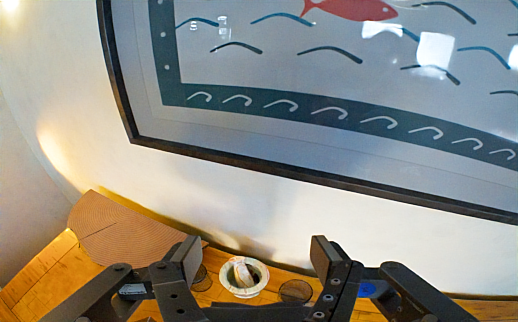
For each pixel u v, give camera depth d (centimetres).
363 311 40.7
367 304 42.2
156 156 43.3
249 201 41.9
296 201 37.3
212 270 52.4
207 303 44.1
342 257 10.6
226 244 59.9
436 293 5.8
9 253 76.6
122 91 30.6
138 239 53.0
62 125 52.5
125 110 32.6
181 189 48.1
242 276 42.5
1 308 27.4
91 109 41.5
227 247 61.2
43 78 41.5
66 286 41.1
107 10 21.0
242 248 58.0
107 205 60.7
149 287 8.2
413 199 24.3
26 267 41.9
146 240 53.1
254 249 55.9
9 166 76.5
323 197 34.5
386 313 7.1
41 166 95.2
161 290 6.4
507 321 26.3
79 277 44.5
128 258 48.1
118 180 59.0
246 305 6.6
